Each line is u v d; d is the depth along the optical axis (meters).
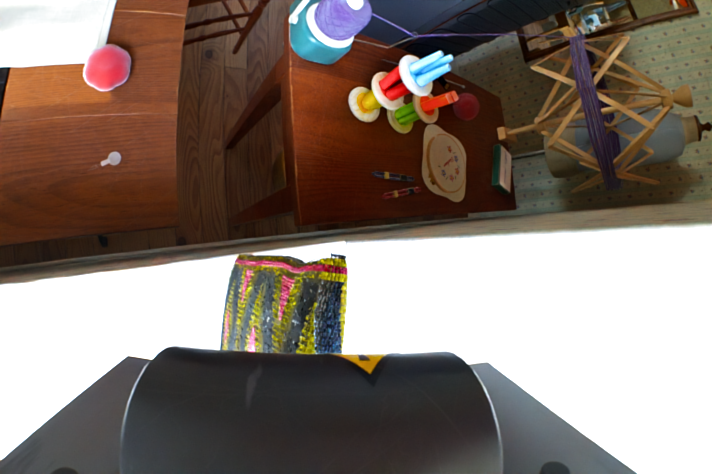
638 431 0.111
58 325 0.150
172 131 0.364
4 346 0.117
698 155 0.923
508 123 1.793
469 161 0.846
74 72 0.264
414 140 0.699
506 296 0.183
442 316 0.228
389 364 0.054
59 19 0.231
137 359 0.074
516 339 0.179
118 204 0.320
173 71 0.358
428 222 1.692
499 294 0.187
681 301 0.099
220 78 1.086
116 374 0.063
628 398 0.119
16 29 0.185
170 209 0.365
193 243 1.033
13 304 0.127
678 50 0.871
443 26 1.053
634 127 0.867
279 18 1.243
